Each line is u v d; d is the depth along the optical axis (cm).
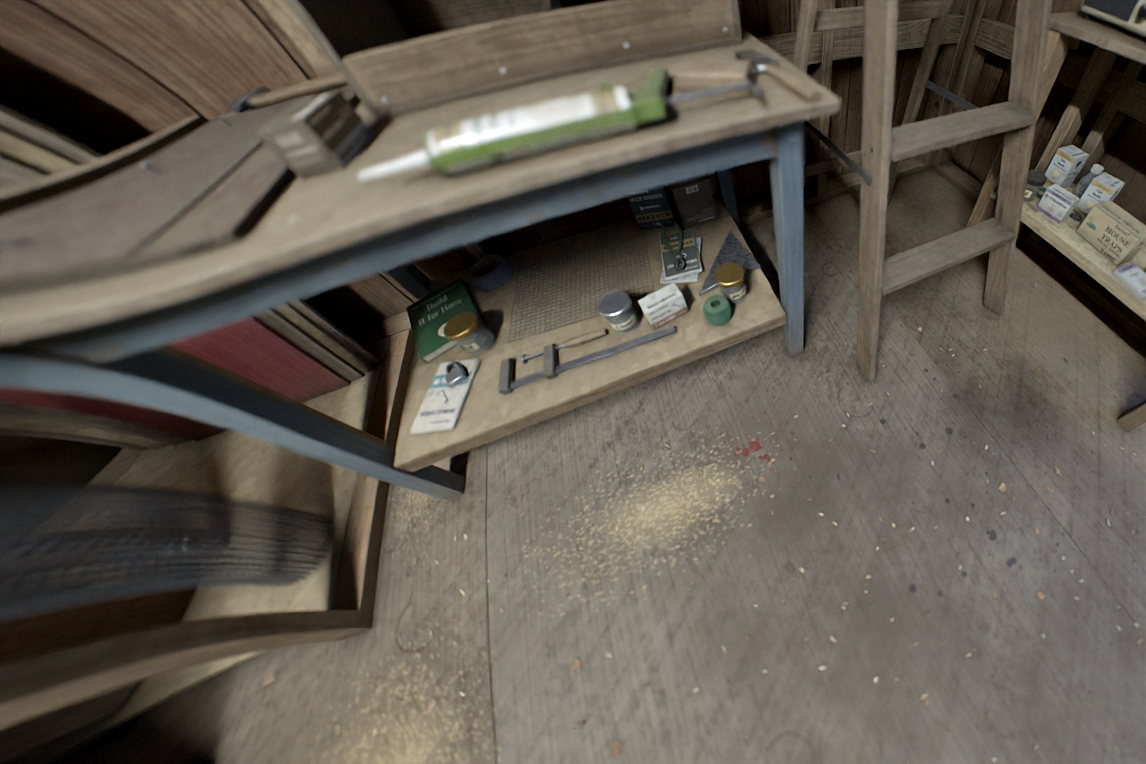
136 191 36.8
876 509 82.7
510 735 55.7
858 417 97.0
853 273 130.5
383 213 35.5
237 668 58.0
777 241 76.9
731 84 51.4
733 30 66.2
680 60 62.8
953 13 128.2
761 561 76.0
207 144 45.3
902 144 69.0
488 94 55.4
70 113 55.0
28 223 32.3
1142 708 58.0
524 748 54.7
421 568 71.7
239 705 55.0
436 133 36.0
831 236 143.1
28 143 48.2
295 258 33.2
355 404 91.9
